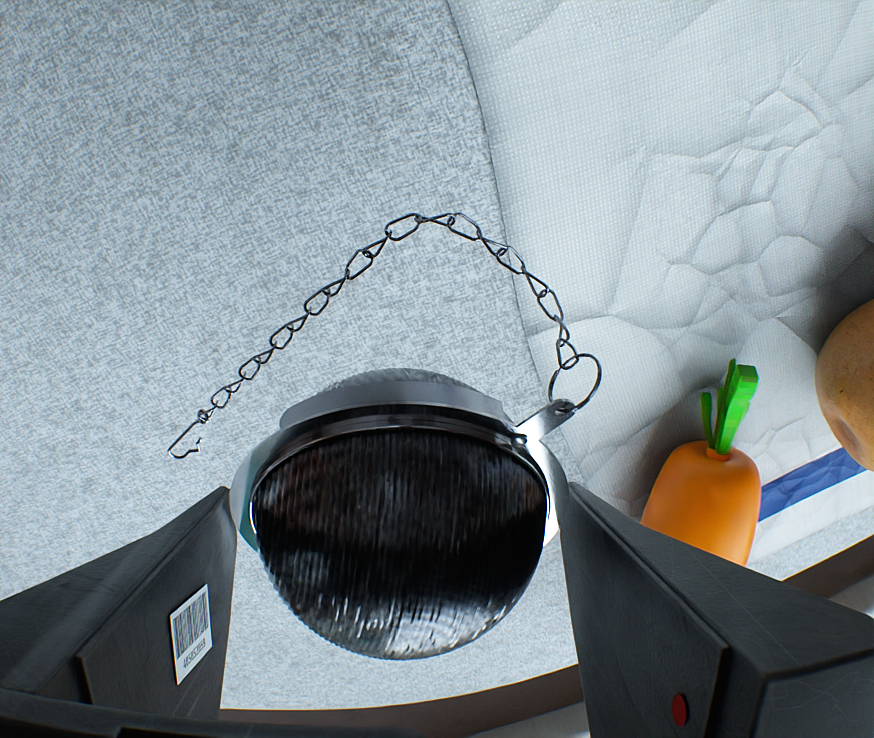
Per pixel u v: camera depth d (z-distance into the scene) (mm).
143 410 212
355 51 164
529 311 208
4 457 216
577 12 163
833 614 73
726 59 172
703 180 191
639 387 227
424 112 175
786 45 171
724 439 220
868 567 345
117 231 181
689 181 191
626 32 167
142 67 159
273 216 185
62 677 65
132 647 82
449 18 162
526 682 380
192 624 105
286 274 194
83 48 154
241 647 279
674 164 188
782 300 216
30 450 215
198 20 155
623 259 202
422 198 187
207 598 114
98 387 206
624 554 103
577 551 126
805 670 63
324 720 400
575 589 126
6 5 143
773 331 222
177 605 100
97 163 170
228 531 131
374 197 185
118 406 210
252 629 273
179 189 177
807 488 268
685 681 79
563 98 175
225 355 205
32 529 234
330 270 195
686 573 91
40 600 79
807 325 223
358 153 179
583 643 120
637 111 179
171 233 184
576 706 332
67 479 223
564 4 162
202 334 201
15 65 152
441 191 187
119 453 220
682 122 181
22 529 234
